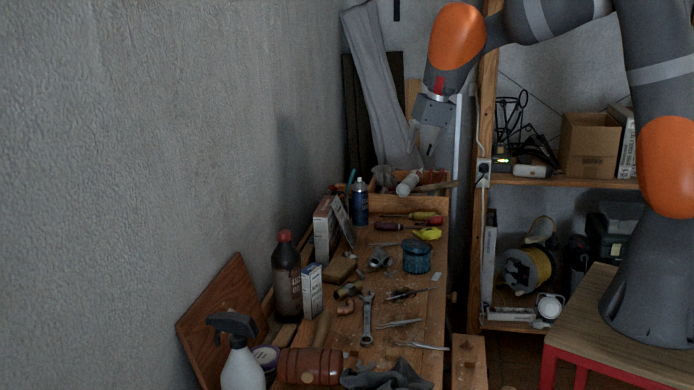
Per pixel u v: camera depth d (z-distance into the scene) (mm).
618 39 2352
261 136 1441
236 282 1251
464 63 1272
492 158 2234
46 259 699
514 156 2418
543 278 2494
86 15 748
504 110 2391
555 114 2510
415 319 1315
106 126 803
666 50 1043
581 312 1302
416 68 2535
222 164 1206
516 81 2484
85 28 747
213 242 1170
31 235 672
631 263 1208
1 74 617
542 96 2490
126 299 873
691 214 1066
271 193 1540
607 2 1135
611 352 1162
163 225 970
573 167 2121
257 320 1312
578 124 2281
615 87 2425
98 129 787
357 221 1821
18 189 649
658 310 1169
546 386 1251
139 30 875
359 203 1795
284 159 1635
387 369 1152
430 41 1286
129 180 867
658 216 1202
